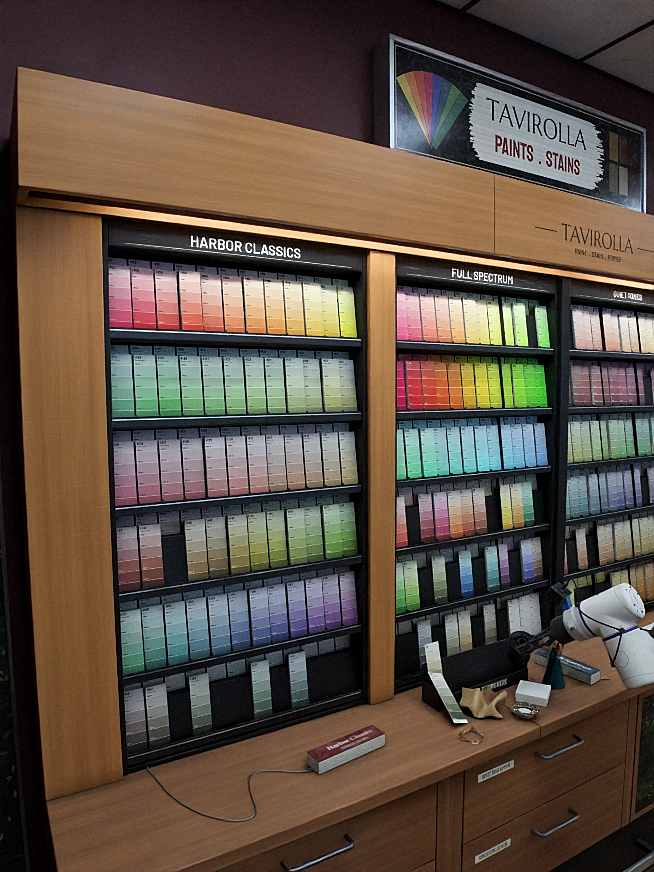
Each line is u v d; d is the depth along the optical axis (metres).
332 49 1.766
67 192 1.125
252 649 1.541
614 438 2.255
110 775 1.357
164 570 1.439
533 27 2.064
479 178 1.623
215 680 1.556
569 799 1.725
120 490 1.375
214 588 1.546
